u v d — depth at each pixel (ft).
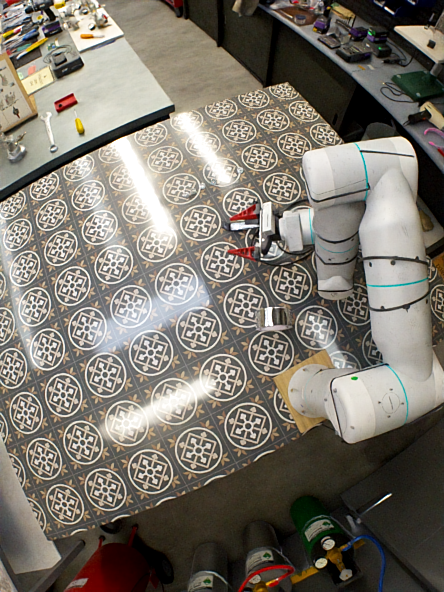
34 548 4.037
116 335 2.896
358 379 1.453
